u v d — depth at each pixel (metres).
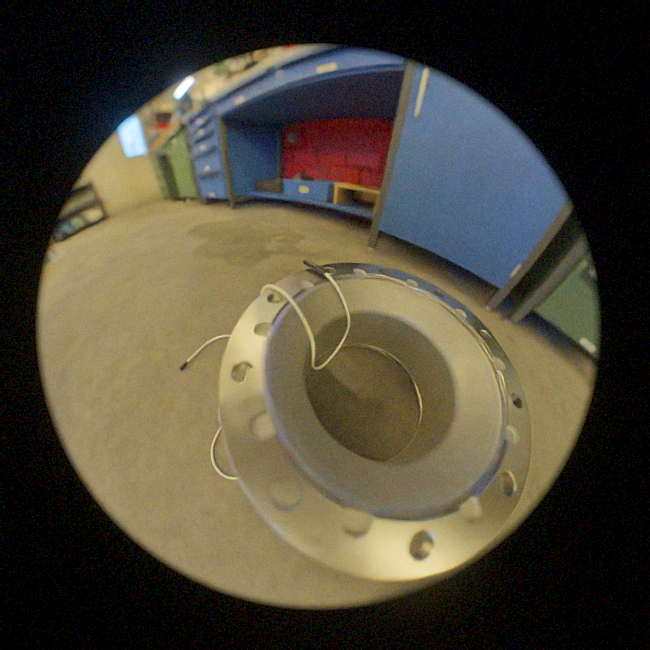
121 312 0.405
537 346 0.452
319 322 0.241
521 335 0.487
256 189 1.298
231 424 0.112
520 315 0.462
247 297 0.486
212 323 0.410
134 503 0.138
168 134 0.966
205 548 0.127
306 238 0.822
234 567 0.117
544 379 0.347
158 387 0.280
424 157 0.391
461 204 0.415
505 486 0.083
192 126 0.801
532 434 0.240
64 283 0.510
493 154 0.265
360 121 0.771
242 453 0.099
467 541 0.057
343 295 0.261
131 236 0.951
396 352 0.329
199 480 0.192
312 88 0.427
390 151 0.450
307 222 1.027
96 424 0.195
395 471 0.123
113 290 0.480
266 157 1.157
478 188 0.351
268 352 0.164
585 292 0.247
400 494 0.097
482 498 0.075
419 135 0.353
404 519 0.077
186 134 0.904
